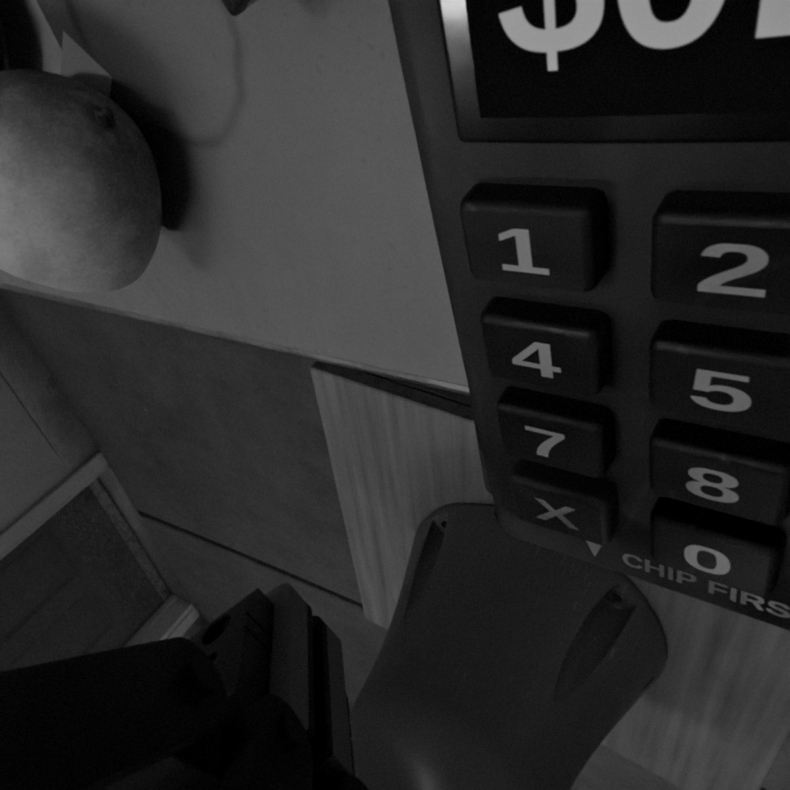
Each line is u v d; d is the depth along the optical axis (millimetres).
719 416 93
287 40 201
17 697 68
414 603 622
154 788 92
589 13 73
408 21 84
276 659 125
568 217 84
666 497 115
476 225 91
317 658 137
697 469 101
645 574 133
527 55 78
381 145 205
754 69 69
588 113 79
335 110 206
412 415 607
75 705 73
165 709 85
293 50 202
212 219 265
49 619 2771
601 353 97
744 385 87
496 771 516
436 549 661
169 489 2525
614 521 123
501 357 105
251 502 2244
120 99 251
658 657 612
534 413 111
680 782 749
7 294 2203
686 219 78
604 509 119
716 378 89
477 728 526
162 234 287
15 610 2651
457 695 538
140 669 85
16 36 259
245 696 112
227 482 2244
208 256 280
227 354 1778
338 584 2282
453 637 567
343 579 2240
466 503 645
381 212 220
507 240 90
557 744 546
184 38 220
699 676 623
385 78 192
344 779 112
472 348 115
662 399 95
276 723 104
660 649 610
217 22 210
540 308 100
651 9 70
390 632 623
